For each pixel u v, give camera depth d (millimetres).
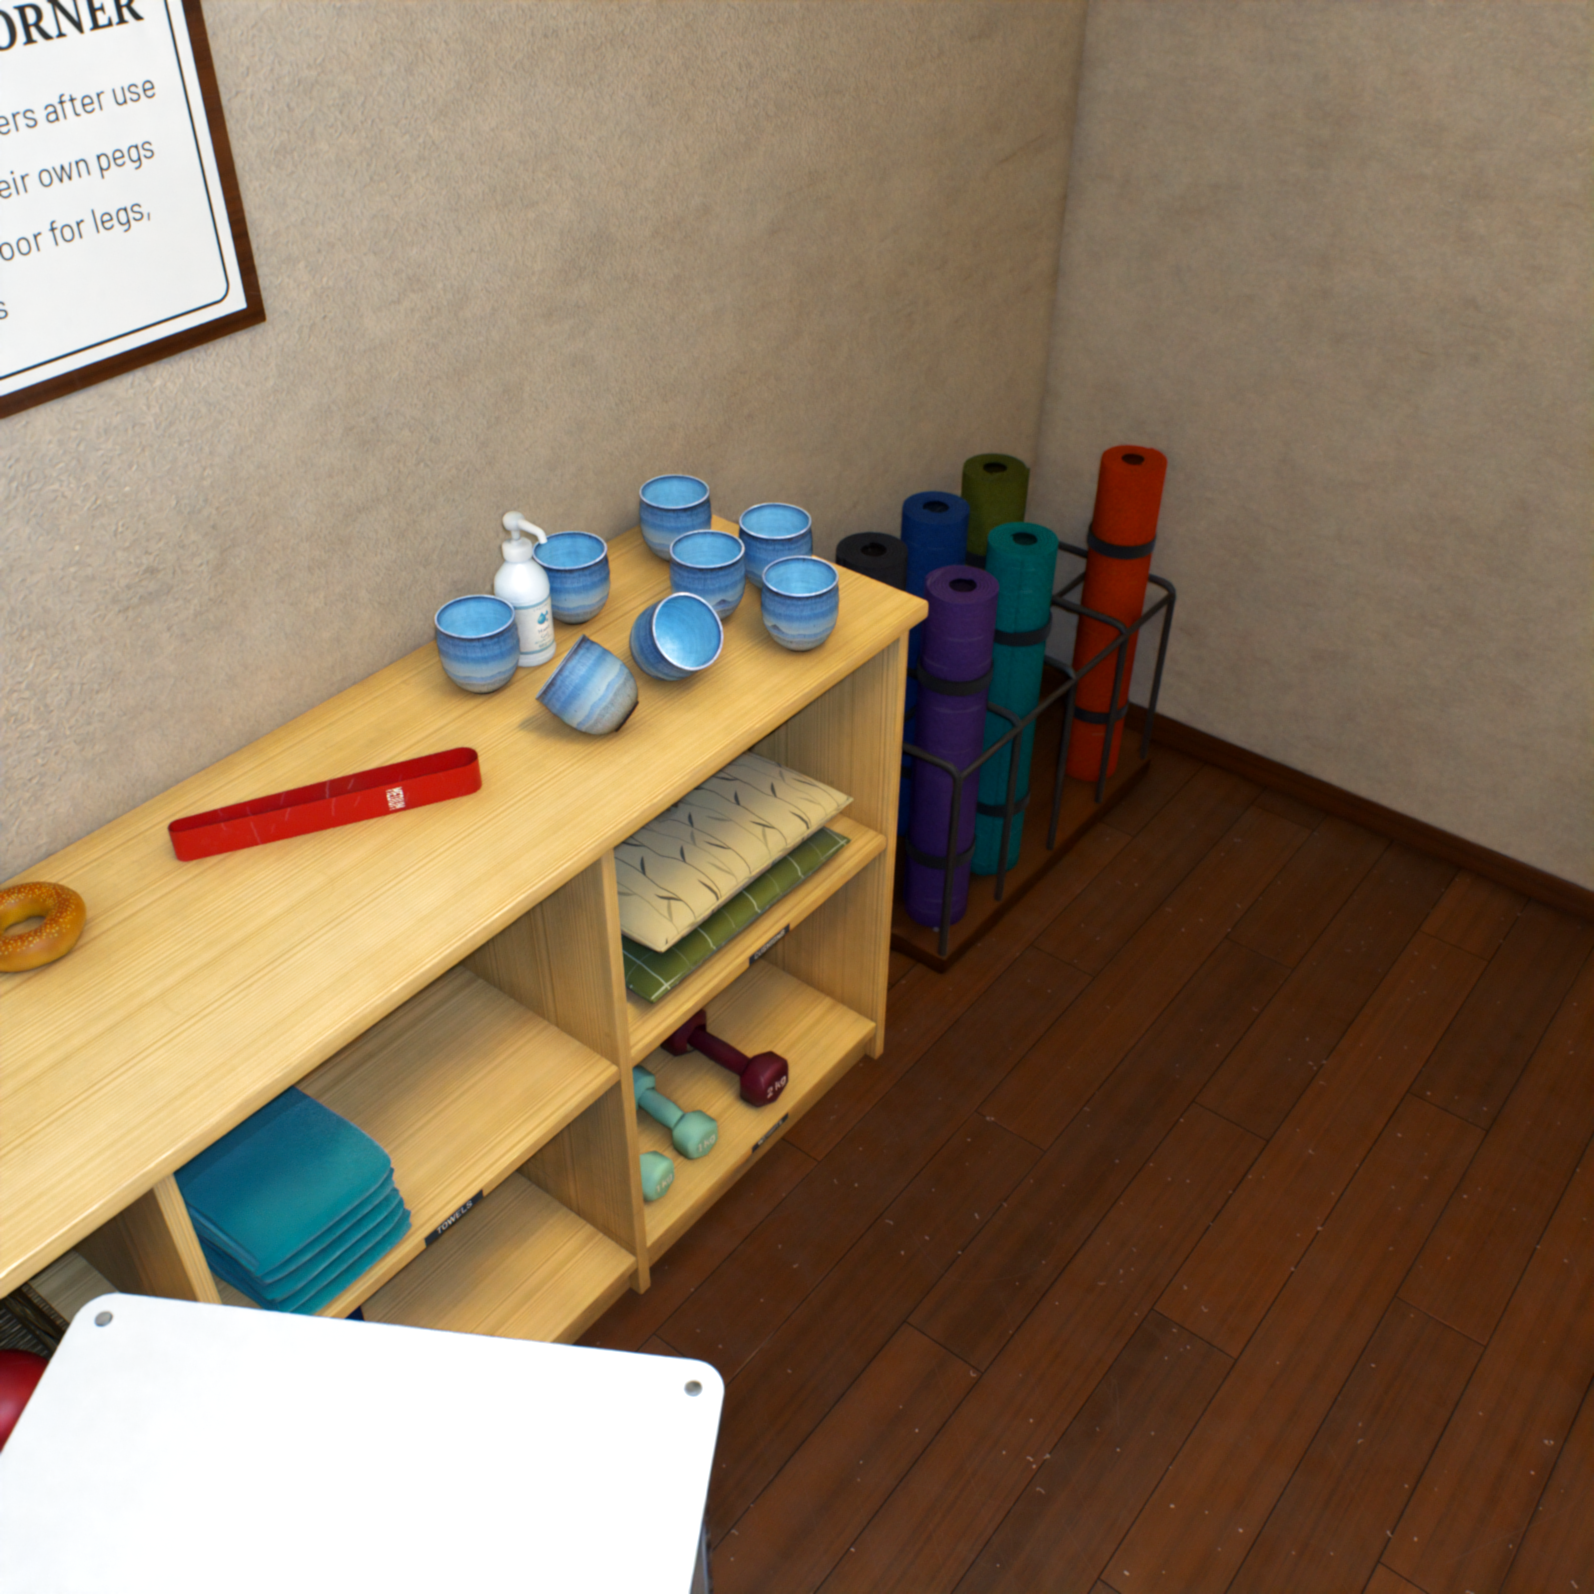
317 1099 1758
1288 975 2536
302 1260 1499
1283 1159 2251
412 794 1575
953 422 2583
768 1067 2181
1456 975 2538
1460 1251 2133
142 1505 952
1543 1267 2114
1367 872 2731
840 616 1869
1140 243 2545
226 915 1463
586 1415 999
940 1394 1965
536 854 1533
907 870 2549
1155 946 2586
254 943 1435
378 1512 950
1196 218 2466
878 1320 2045
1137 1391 1970
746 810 1965
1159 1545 1820
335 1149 1560
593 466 1930
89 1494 957
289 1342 1038
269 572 1605
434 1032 1837
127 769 1563
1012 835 2624
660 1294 2073
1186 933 2610
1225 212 2432
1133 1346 2019
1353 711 2725
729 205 1938
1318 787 2841
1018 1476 1883
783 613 1752
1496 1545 1823
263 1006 1374
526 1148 1709
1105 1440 1919
